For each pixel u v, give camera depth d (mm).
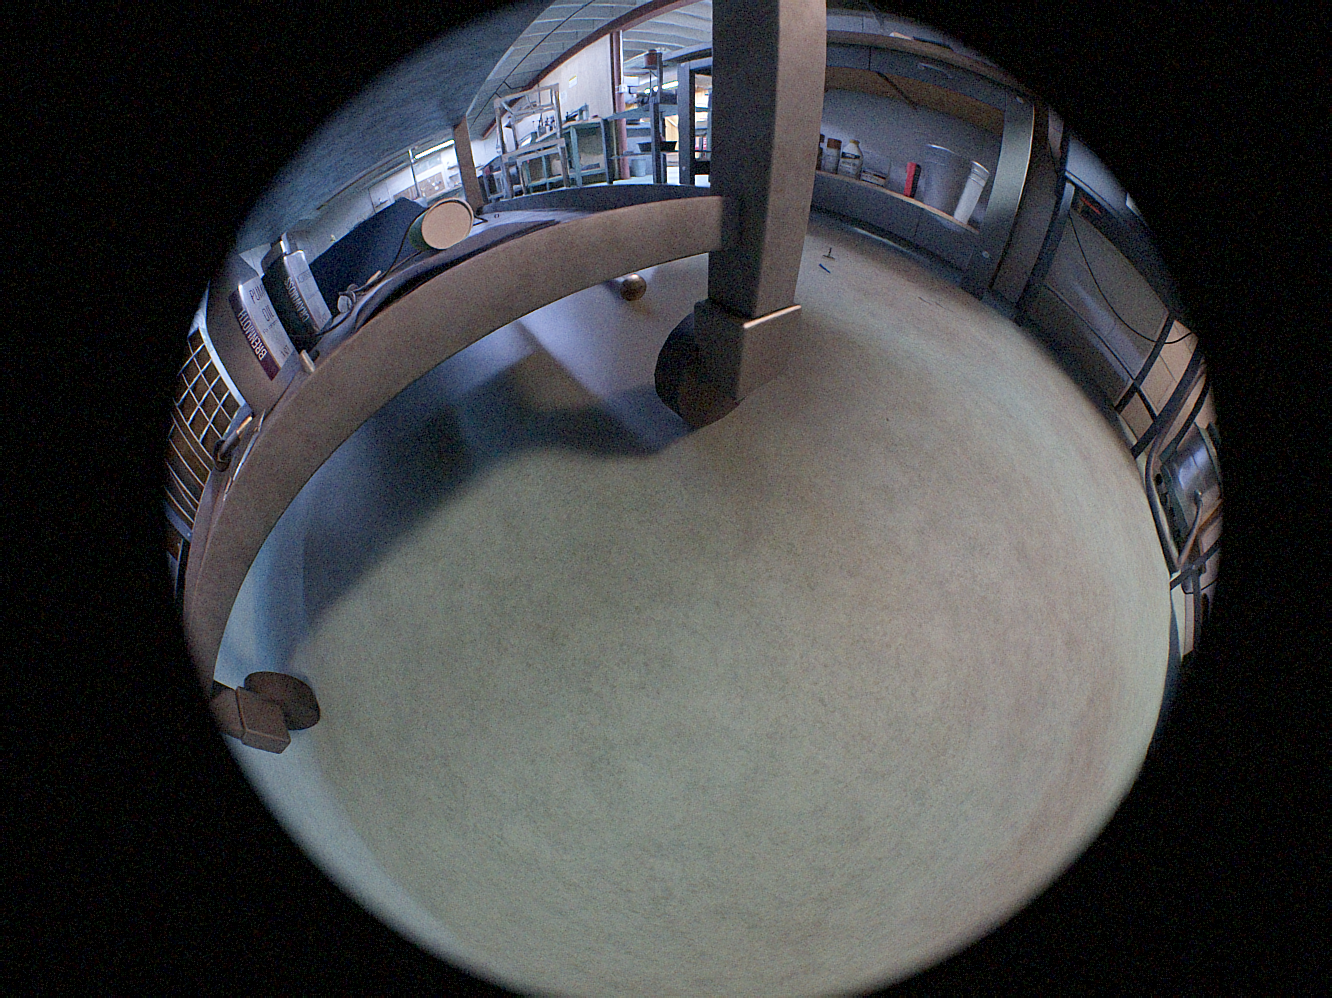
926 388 326
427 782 115
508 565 213
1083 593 172
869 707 161
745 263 139
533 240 77
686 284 450
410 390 339
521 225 185
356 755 104
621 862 107
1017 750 112
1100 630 141
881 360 350
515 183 3694
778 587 207
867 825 113
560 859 102
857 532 227
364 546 213
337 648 155
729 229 122
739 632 192
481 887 67
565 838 113
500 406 303
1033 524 224
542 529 229
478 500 242
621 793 136
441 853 78
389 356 67
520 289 88
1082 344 527
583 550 221
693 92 643
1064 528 219
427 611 189
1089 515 226
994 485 251
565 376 324
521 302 92
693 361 208
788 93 54
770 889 92
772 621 195
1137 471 290
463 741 142
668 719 164
